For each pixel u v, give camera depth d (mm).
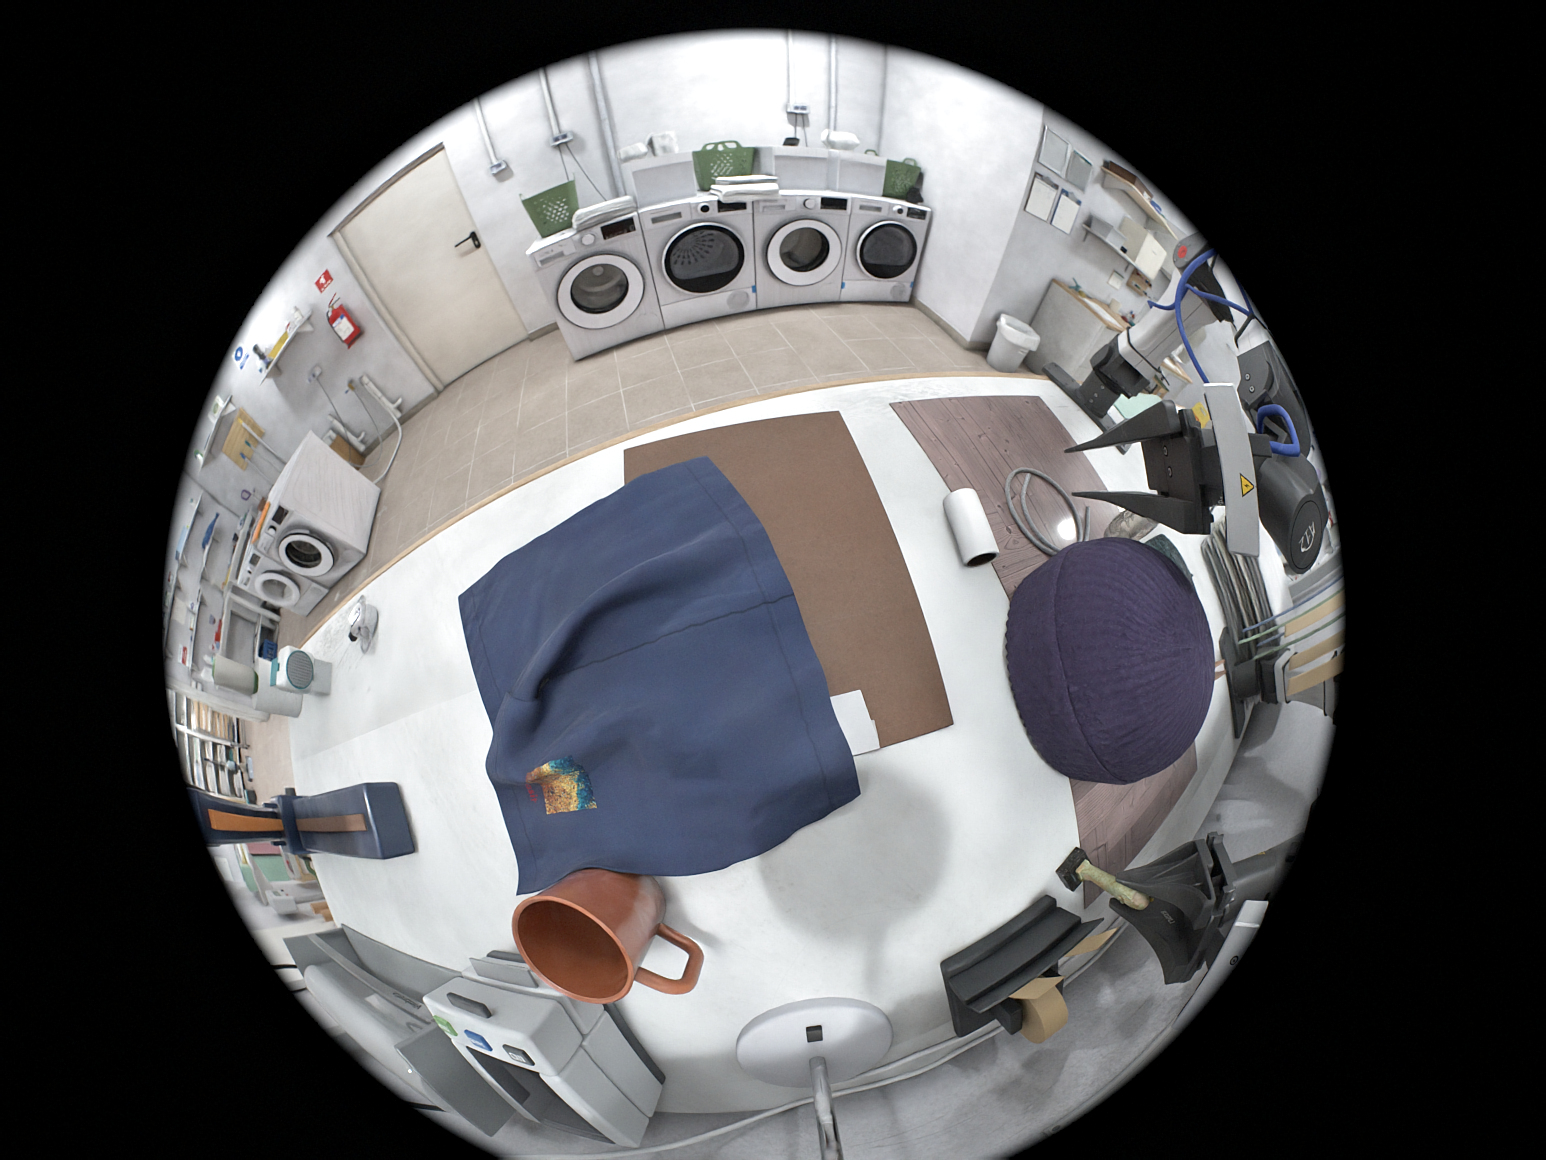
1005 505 296
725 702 250
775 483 305
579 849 224
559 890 151
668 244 1160
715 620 261
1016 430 327
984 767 235
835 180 948
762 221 1153
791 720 238
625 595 257
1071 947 113
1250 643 178
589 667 265
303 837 147
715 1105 130
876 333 1691
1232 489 53
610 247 1084
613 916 148
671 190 906
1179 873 79
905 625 266
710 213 1049
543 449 1494
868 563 281
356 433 1507
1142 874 113
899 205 1041
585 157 660
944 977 173
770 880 220
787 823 229
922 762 240
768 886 219
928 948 193
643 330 1681
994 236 869
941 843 221
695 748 228
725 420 334
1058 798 220
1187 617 110
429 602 293
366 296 643
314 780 226
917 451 318
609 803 237
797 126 692
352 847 160
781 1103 131
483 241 921
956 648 263
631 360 1664
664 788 236
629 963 128
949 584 278
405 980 141
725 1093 139
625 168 732
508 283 1341
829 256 1412
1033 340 1266
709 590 277
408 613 291
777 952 202
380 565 1386
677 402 1525
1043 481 306
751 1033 163
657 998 187
